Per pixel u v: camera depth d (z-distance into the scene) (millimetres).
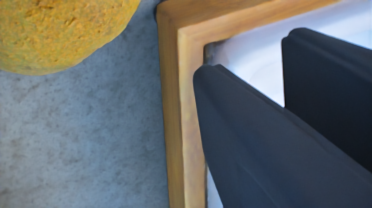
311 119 66
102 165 203
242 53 141
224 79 57
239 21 148
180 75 148
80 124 188
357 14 152
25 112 175
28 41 116
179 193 187
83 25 119
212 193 177
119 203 217
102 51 177
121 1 123
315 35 62
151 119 203
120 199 216
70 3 114
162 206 231
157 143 210
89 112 187
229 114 53
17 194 190
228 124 53
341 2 162
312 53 61
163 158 216
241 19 148
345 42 60
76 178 200
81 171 199
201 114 61
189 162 168
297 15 157
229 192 60
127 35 179
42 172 191
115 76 185
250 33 150
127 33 178
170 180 208
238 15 147
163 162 217
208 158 64
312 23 150
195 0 167
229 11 147
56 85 175
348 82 57
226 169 58
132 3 128
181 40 142
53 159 190
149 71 191
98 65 179
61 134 186
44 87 174
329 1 160
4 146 178
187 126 159
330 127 63
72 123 186
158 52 188
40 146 185
